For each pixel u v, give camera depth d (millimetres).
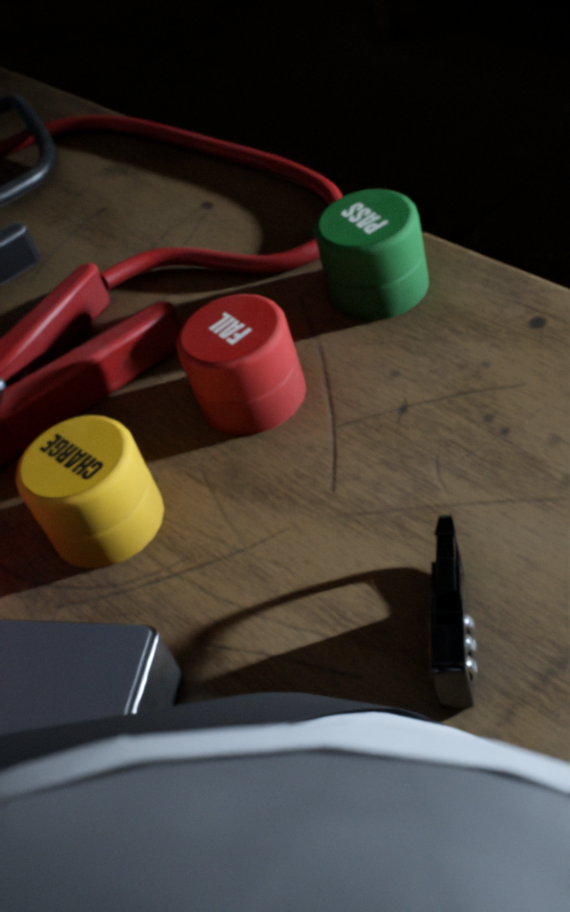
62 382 424
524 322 424
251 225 505
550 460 374
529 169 1986
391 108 2225
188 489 399
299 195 514
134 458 370
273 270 472
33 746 76
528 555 349
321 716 94
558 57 2231
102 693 312
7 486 419
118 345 432
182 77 2498
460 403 401
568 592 337
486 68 2258
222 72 2476
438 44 2366
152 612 364
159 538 386
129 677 314
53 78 2626
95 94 2526
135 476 371
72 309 463
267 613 354
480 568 350
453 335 427
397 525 368
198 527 385
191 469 406
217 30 2626
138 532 379
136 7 2810
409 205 431
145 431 425
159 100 2445
